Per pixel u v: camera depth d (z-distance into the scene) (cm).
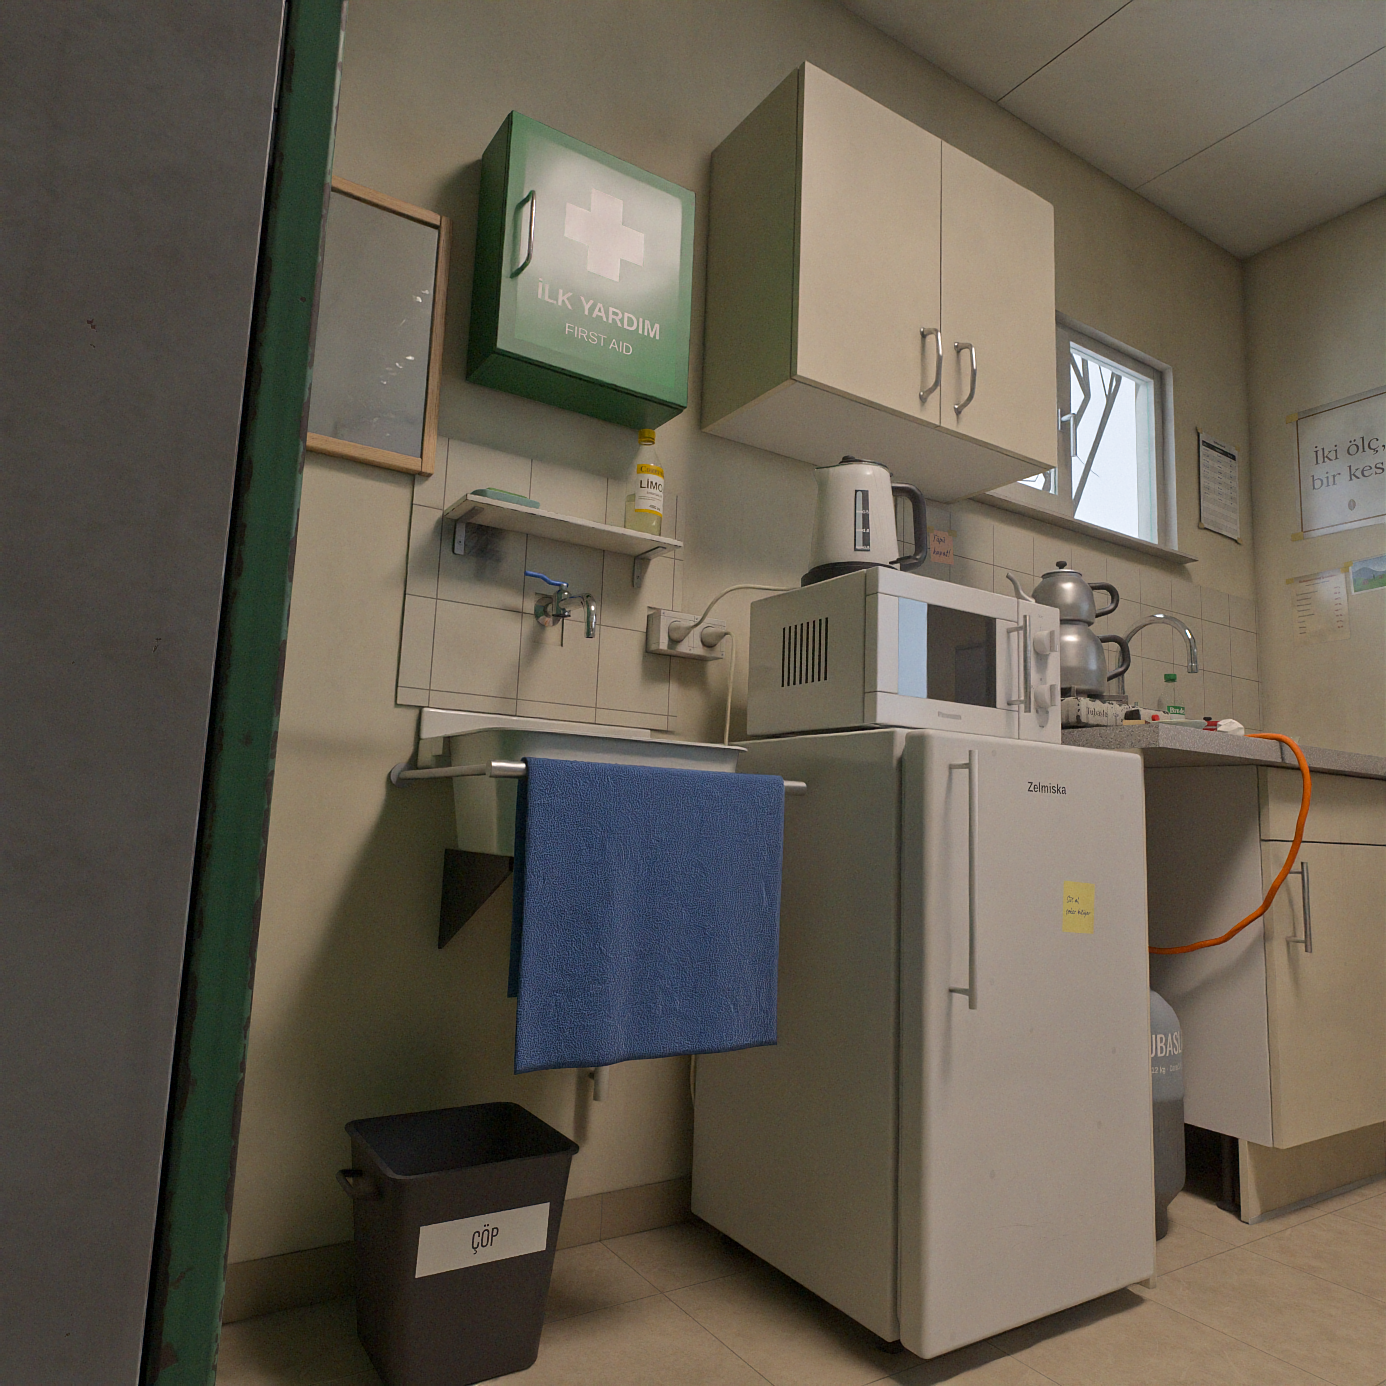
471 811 137.4
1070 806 147.2
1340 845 199.5
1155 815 204.6
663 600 181.3
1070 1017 142.7
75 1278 25.5
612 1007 121.1
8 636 26.0
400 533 156.0
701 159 196.9
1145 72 239.5
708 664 186.2
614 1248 160.2
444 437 160.9
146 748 27.5
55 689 26.4
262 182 30.7
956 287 190.0
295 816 143.5
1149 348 280.5
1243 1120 183.4
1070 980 143.5
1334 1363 133.1
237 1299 133.1
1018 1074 135.5
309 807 144.6
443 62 167.8
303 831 143.9
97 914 26.5
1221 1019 188.8
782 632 167.4
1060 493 254.6
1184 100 248.1
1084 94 247.4
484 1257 120.8
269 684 29.5
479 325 160.2
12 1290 24.7
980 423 190.1
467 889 144.7
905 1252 126.1
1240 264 314.4
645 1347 130.3
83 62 28.2
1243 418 306.2
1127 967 151.1
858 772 143.2
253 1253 135.2
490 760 117.3
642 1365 126.0
